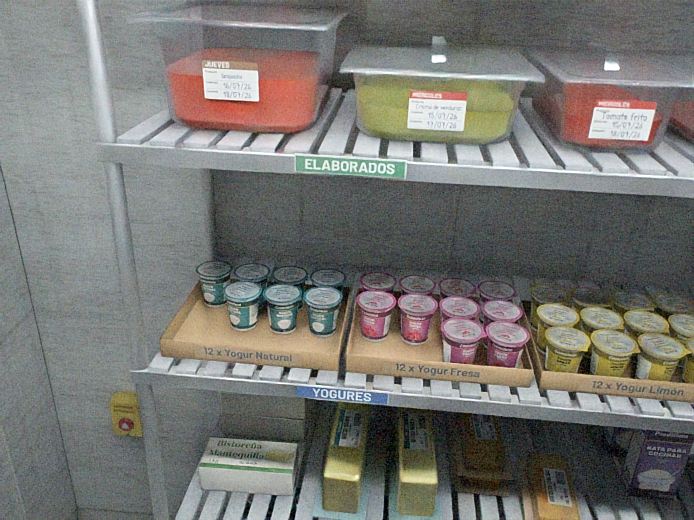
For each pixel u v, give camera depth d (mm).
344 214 1338
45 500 1658
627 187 798
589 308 1072
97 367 1591
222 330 1103
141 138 841
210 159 835
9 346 1447
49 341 1568
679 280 1332
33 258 1464
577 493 1290
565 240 1316
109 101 823
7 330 1435
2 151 1351
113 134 841
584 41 1142
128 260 923
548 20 1132
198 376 1001
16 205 1406
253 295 1074
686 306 1090
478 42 1160
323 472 1189
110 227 1408
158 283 1462
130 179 1351
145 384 1019
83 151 1333
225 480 1250
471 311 1049
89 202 1386
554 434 1447
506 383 988
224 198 1349
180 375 1004
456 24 1150
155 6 1188
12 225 1425
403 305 1060
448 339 988
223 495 1254
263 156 826
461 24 1149
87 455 1732
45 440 1632
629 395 975
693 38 1124
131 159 846
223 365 1015
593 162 830
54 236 1433
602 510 1253
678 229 1282
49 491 1672
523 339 977
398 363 990
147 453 1090
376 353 1055
